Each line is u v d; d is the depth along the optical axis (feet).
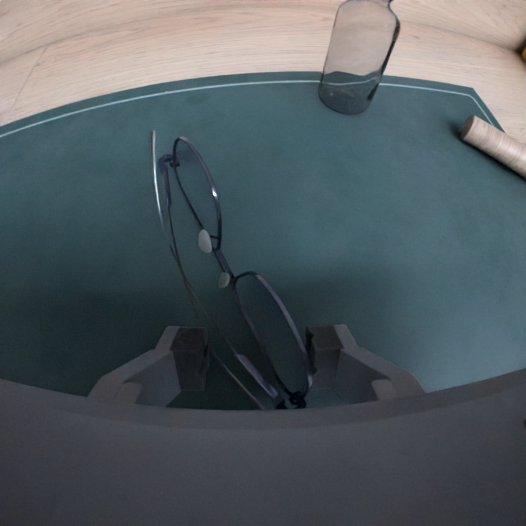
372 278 0.445
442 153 0.568
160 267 0.433
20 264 0.417
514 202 0.535
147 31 0.736
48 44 0.732
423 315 0.424
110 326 0.393
